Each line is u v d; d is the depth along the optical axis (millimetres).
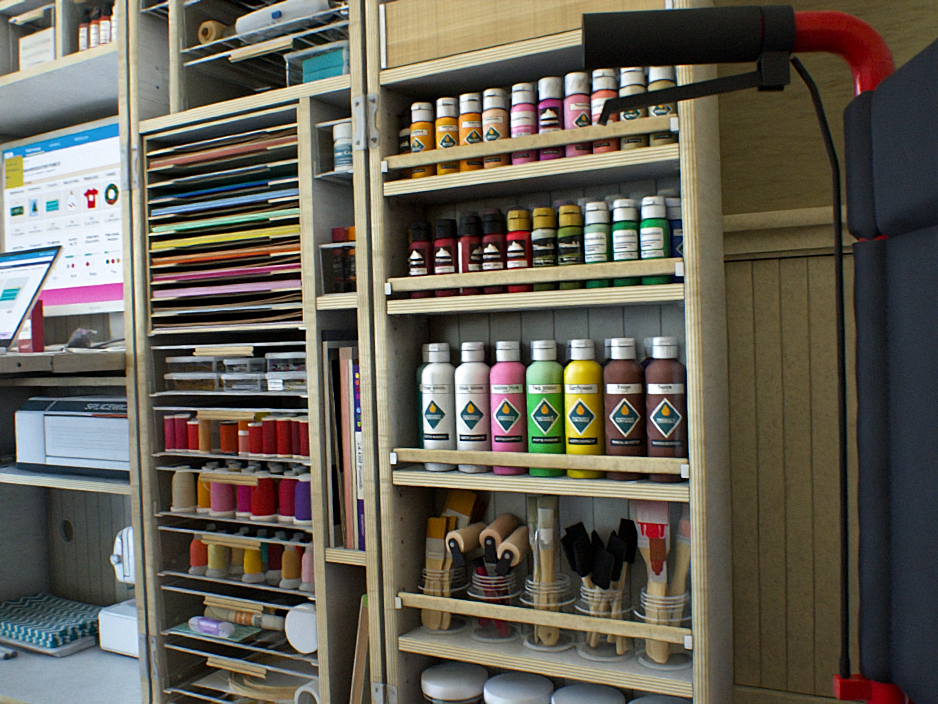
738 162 1435
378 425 1155
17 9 1761
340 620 1234
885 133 469
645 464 982
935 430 444
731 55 522
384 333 1147
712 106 1019
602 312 1114
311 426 1210
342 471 1208
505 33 1056
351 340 1258
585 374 1028
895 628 500
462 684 1138
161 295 1362
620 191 1099
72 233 1967
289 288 1231
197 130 1322
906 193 444
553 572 1095
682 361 1066
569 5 1015
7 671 1741
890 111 461
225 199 1292
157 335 1370
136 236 1372
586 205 1028
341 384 1197
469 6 1079
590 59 528
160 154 1362
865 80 513
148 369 1374
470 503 1176
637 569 1099
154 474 1379
